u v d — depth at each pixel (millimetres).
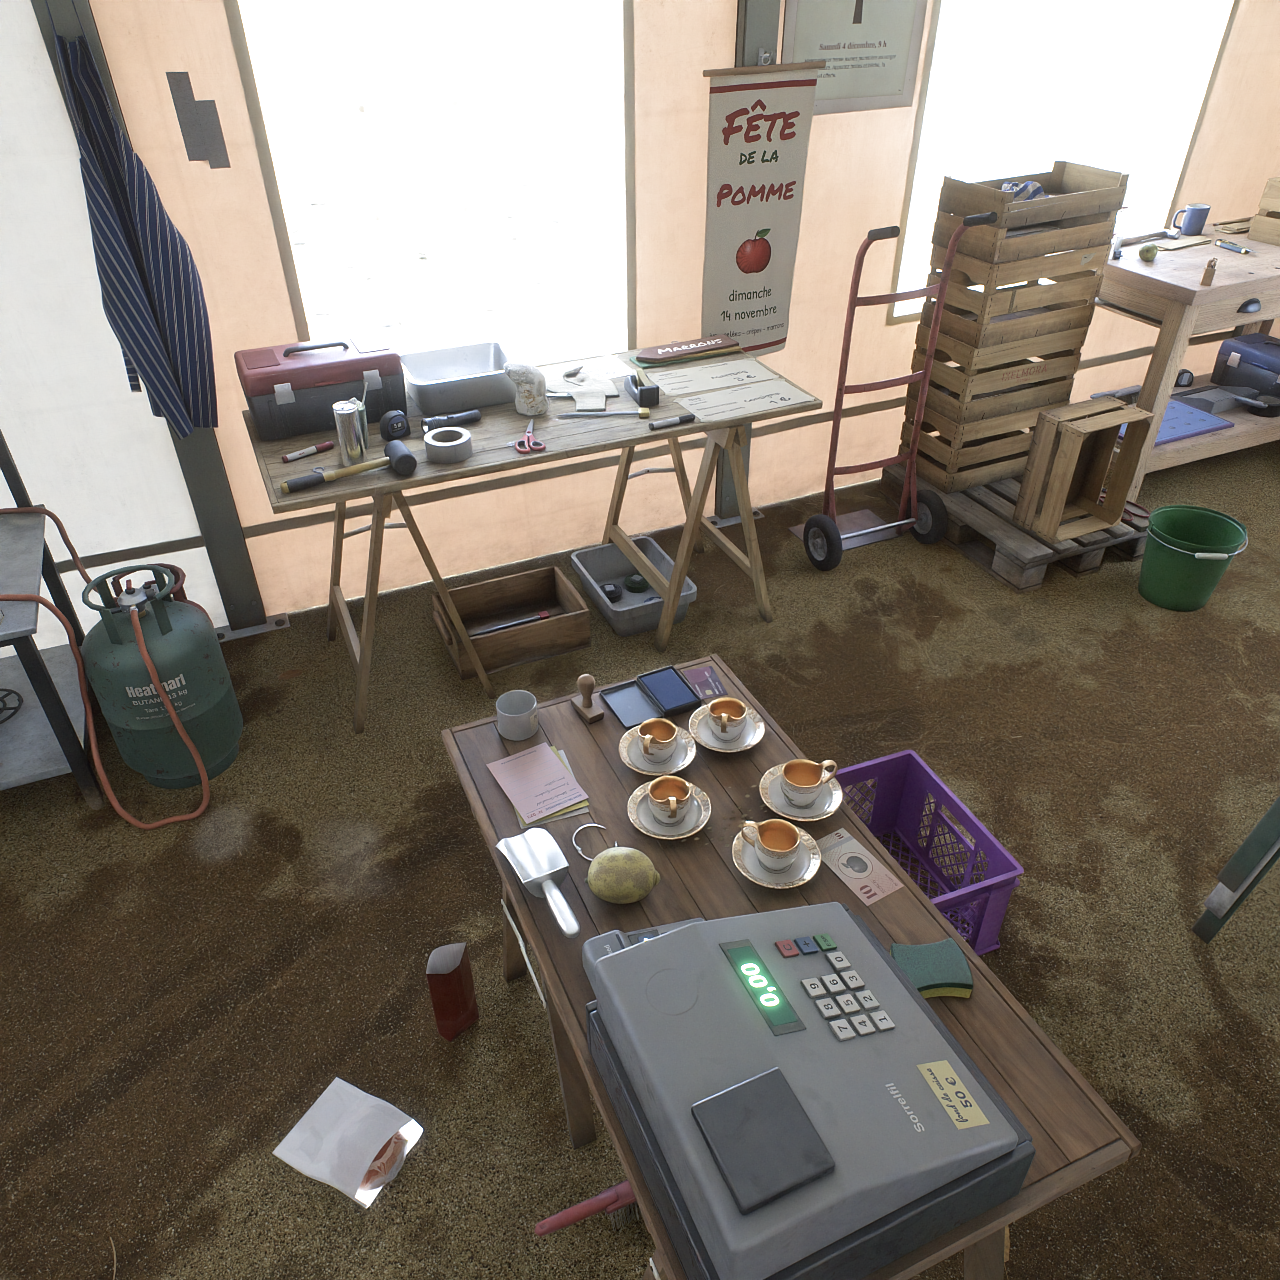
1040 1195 1041
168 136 2480
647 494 3632
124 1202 1780
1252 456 4191
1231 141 3894
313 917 2274
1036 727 2793
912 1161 912
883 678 2980
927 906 1341
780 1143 890
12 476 2594
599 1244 1710
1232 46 3655
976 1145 947
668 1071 958
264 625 3225
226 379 2828
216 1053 2005
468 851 2430
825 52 3022
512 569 3510
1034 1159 1070
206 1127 1884
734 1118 908
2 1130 1890
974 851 2181
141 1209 1770
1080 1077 1145
